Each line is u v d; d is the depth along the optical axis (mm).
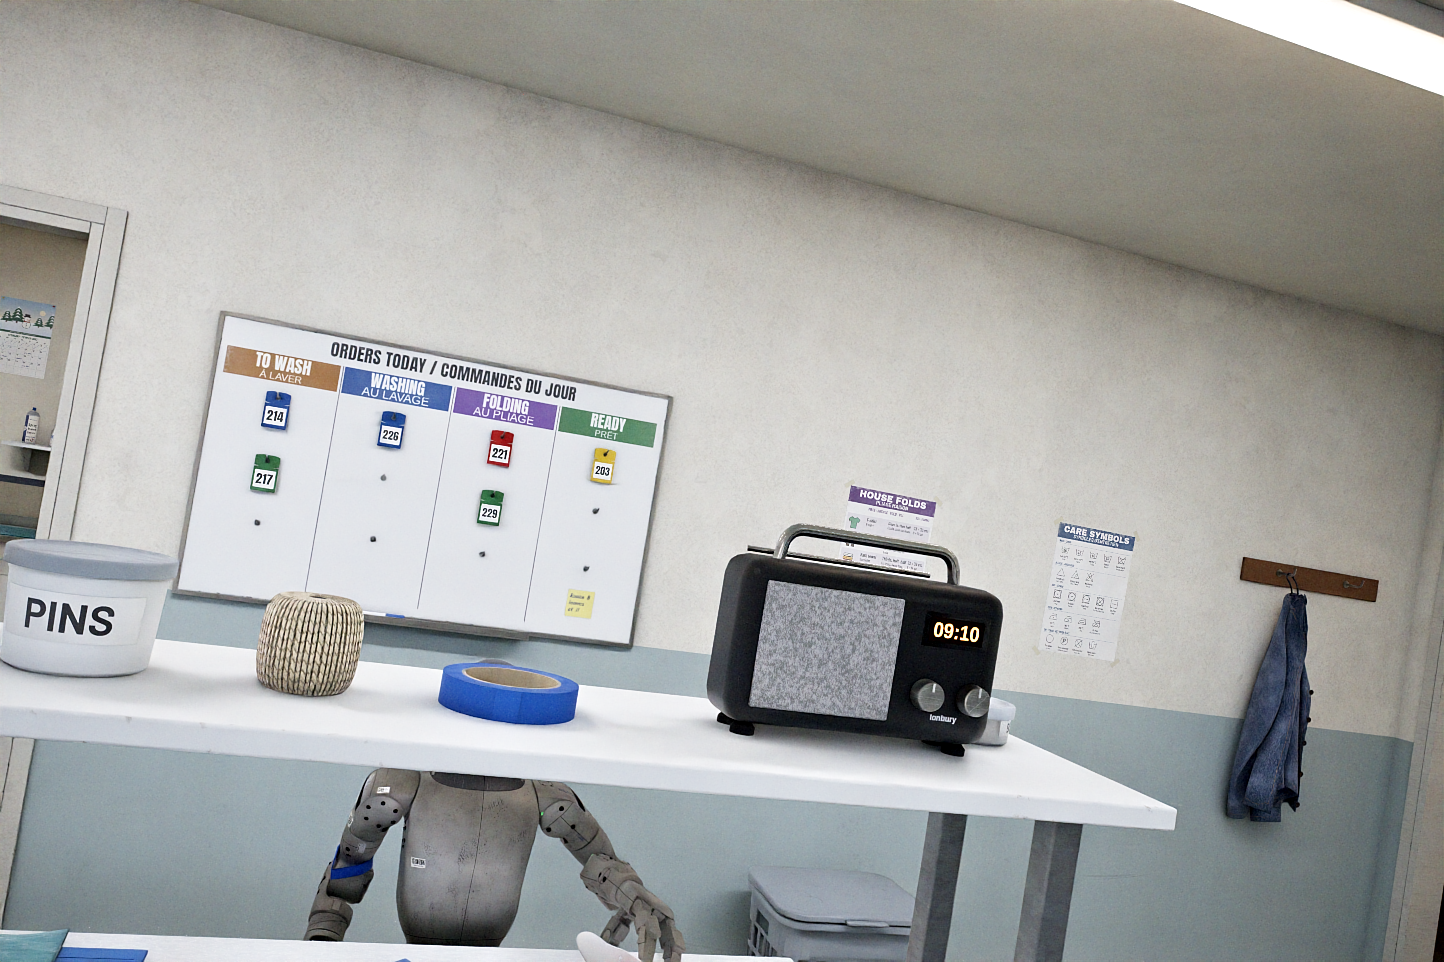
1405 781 3934
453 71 2960
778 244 3252
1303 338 3832
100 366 2725
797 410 3282
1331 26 1837
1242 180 2819
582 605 3088
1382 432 3947
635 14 2425
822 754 922
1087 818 909
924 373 3404
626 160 3111
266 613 837
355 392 2896
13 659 767
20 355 6259
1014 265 3488
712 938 3244
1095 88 2420
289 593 851
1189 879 3746
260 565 2838
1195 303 3695
